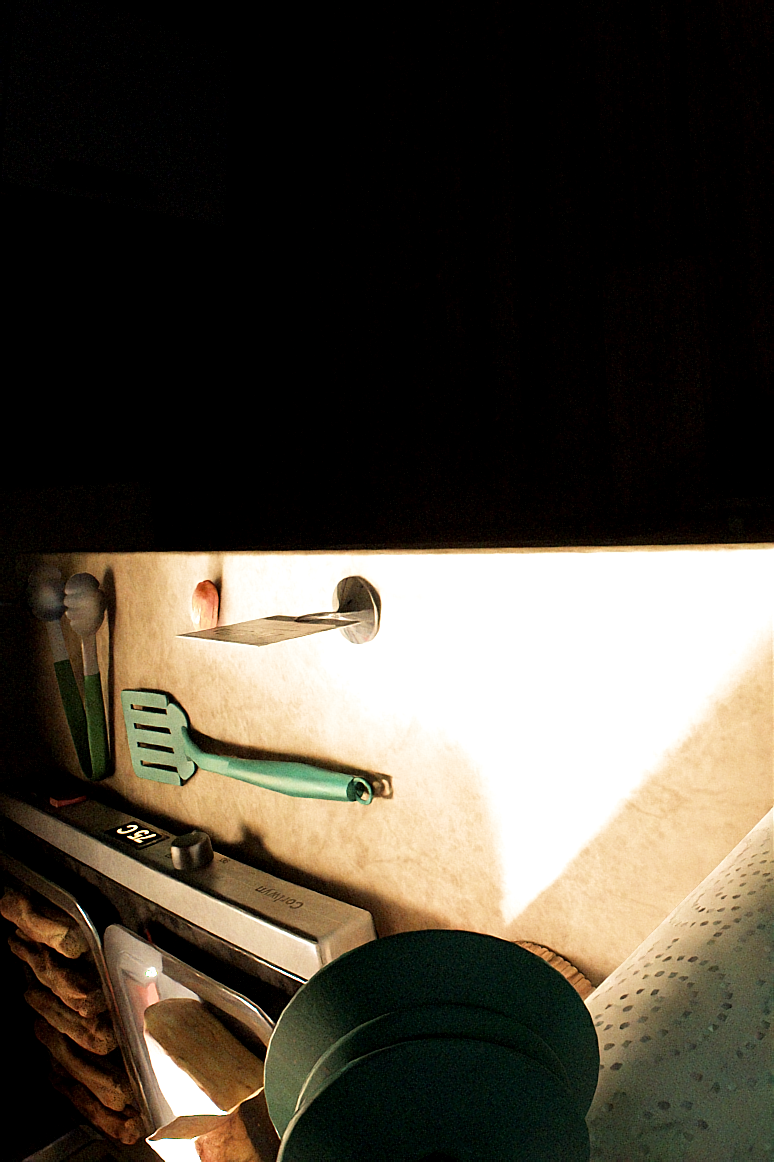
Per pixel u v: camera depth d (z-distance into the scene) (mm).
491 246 1469
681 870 350
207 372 1645
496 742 388
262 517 1808
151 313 1521
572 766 370
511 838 389
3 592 1538
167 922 453
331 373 1672
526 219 1433
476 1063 55
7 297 1237
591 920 373
